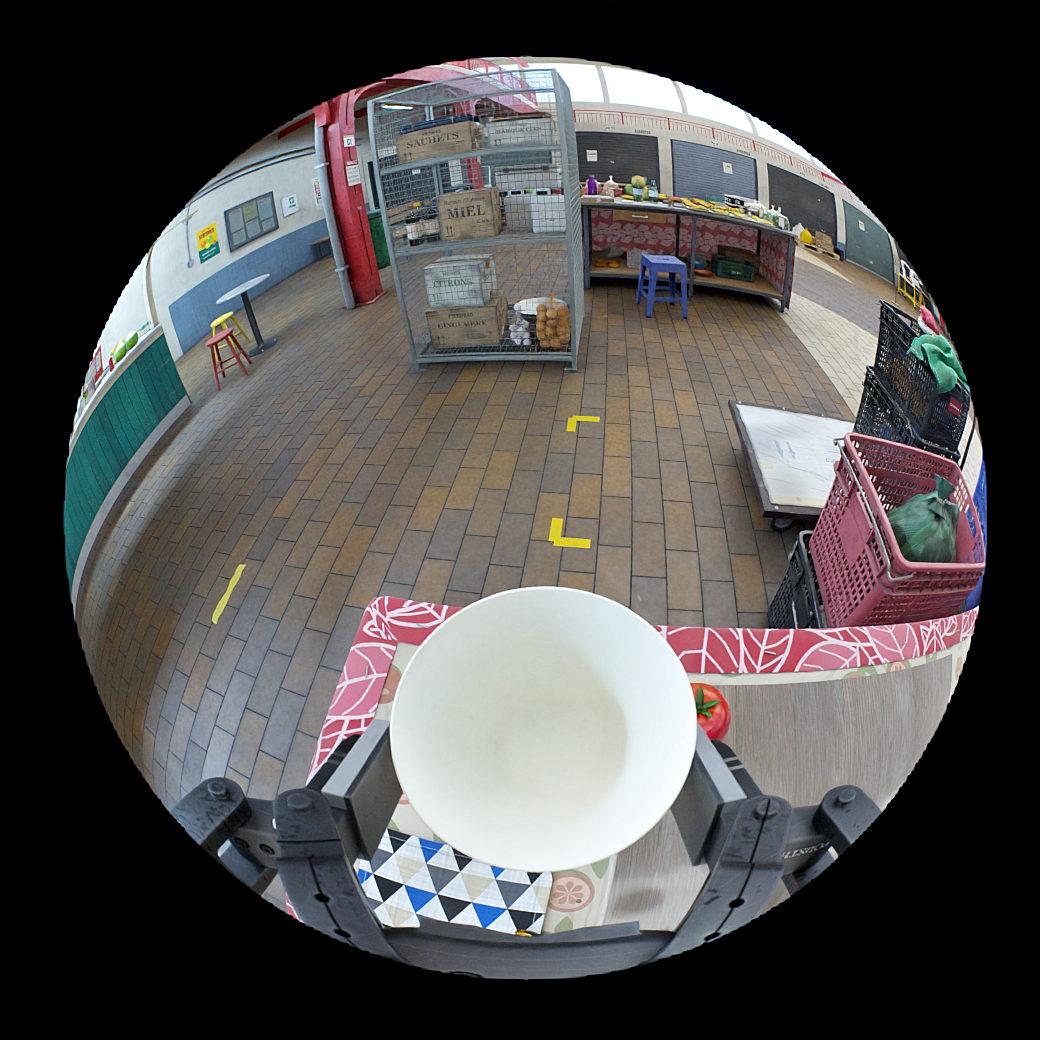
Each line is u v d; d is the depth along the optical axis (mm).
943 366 722
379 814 78
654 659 102
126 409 2128
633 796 91
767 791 258
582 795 113
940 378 750
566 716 138
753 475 1458
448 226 1839
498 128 1448
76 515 1565
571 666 130
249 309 3138
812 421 1647
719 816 64
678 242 3621
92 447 1742
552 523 1627
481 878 238
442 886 232
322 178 2645
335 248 3260
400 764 89
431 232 2003
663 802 78
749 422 1652
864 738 261
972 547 584
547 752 131
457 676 116
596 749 130
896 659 305
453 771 105
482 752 124
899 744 235
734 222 2638
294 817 54
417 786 87
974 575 497
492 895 226
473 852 75
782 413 1693
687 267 3439
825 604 879
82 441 1560
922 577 553
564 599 112
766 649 349
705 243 3592
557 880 236
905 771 200
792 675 328
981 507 798
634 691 113
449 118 1417
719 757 80
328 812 59
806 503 1321
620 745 119
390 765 91
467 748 118
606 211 3580
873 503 657
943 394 823
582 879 235
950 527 601
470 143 1540
